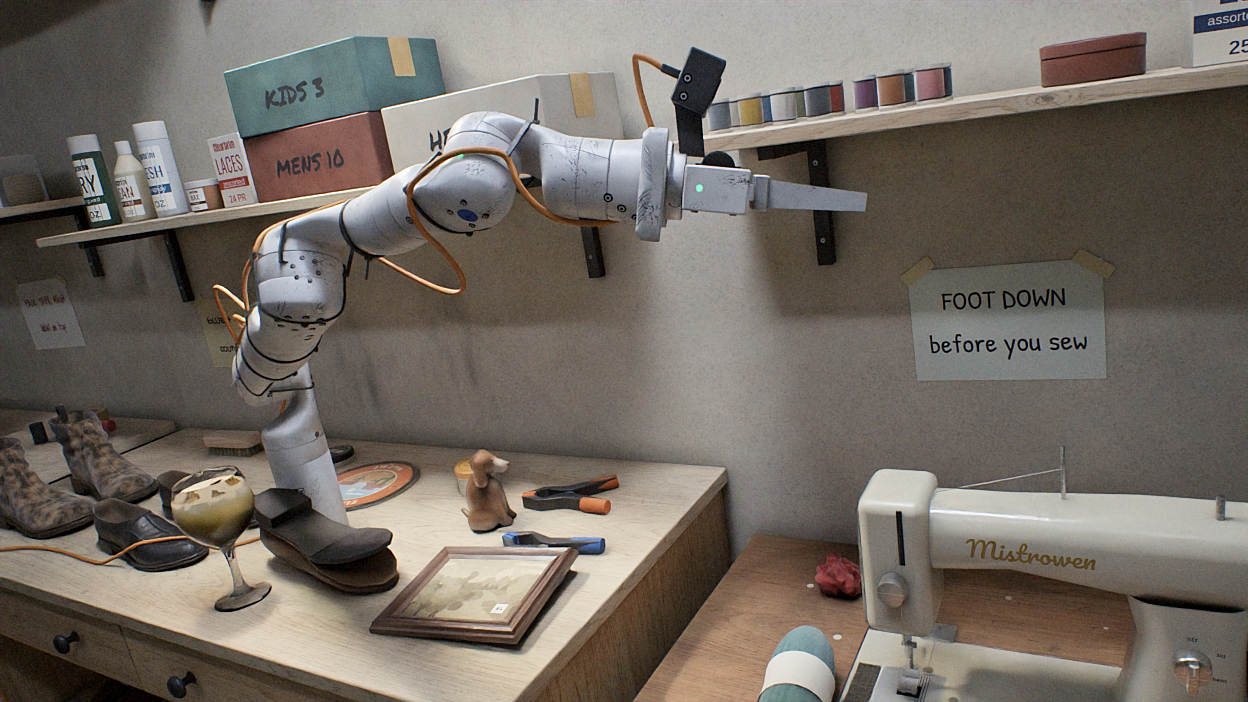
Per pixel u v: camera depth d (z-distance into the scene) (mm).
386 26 1421
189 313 1963
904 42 1040
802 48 1102
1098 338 1036
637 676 1128
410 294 1590
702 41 1164
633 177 684
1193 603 765
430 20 1374
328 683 962
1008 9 974
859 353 1195
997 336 1094
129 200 1707
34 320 2349
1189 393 1006
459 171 685
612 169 687
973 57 1008
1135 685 813
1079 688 914
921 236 1103
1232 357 972
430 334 1597
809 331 1222
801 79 1115
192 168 1792
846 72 1085
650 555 1131
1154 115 936
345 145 1262
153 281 1996
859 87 965
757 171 1185
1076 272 1025
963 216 1070
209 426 2071
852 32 1066
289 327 910
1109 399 1052
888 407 1199
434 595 1070
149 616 1162
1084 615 1035
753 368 1285
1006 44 986
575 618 999
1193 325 981
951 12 1004
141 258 1991
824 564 1169
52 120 2000
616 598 1051
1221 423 998
